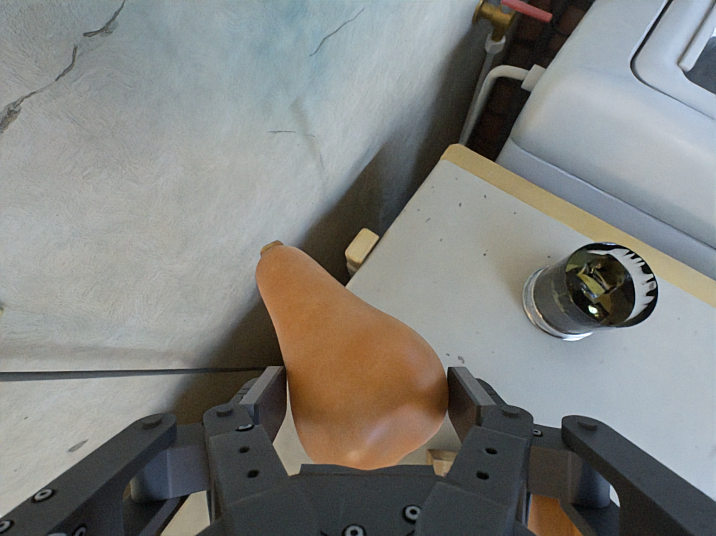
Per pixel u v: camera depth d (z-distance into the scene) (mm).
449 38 566
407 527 61
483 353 391
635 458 78
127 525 84
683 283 398
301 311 145
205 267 360
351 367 121
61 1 154
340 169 501
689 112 377
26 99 163
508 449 74
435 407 124
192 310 386
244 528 51
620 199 497
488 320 402
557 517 331
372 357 123
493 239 430
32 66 158
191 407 540
